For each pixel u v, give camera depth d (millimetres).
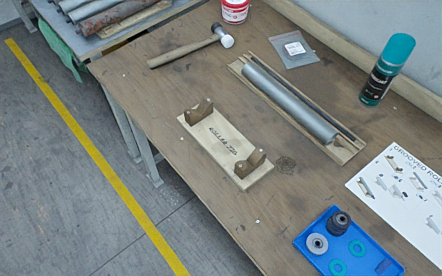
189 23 1303
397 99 1102
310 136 1009
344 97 1108
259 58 1204
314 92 1120
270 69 1151
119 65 1190
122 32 1278
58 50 1441
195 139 1015
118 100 1108
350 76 1155
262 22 1303
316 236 849
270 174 963
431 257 845
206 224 1767
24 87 2264
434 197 926
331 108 1085
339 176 959
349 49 1165
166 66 1186
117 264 1668
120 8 1259
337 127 1023
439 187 941
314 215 900
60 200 1845
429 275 824
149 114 1077
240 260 1673
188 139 1027
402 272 810
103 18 1235
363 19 1091
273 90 1055
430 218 896
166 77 1159
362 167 974
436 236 872
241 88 1131
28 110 2165
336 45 1199
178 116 1072
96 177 1914
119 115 1633
